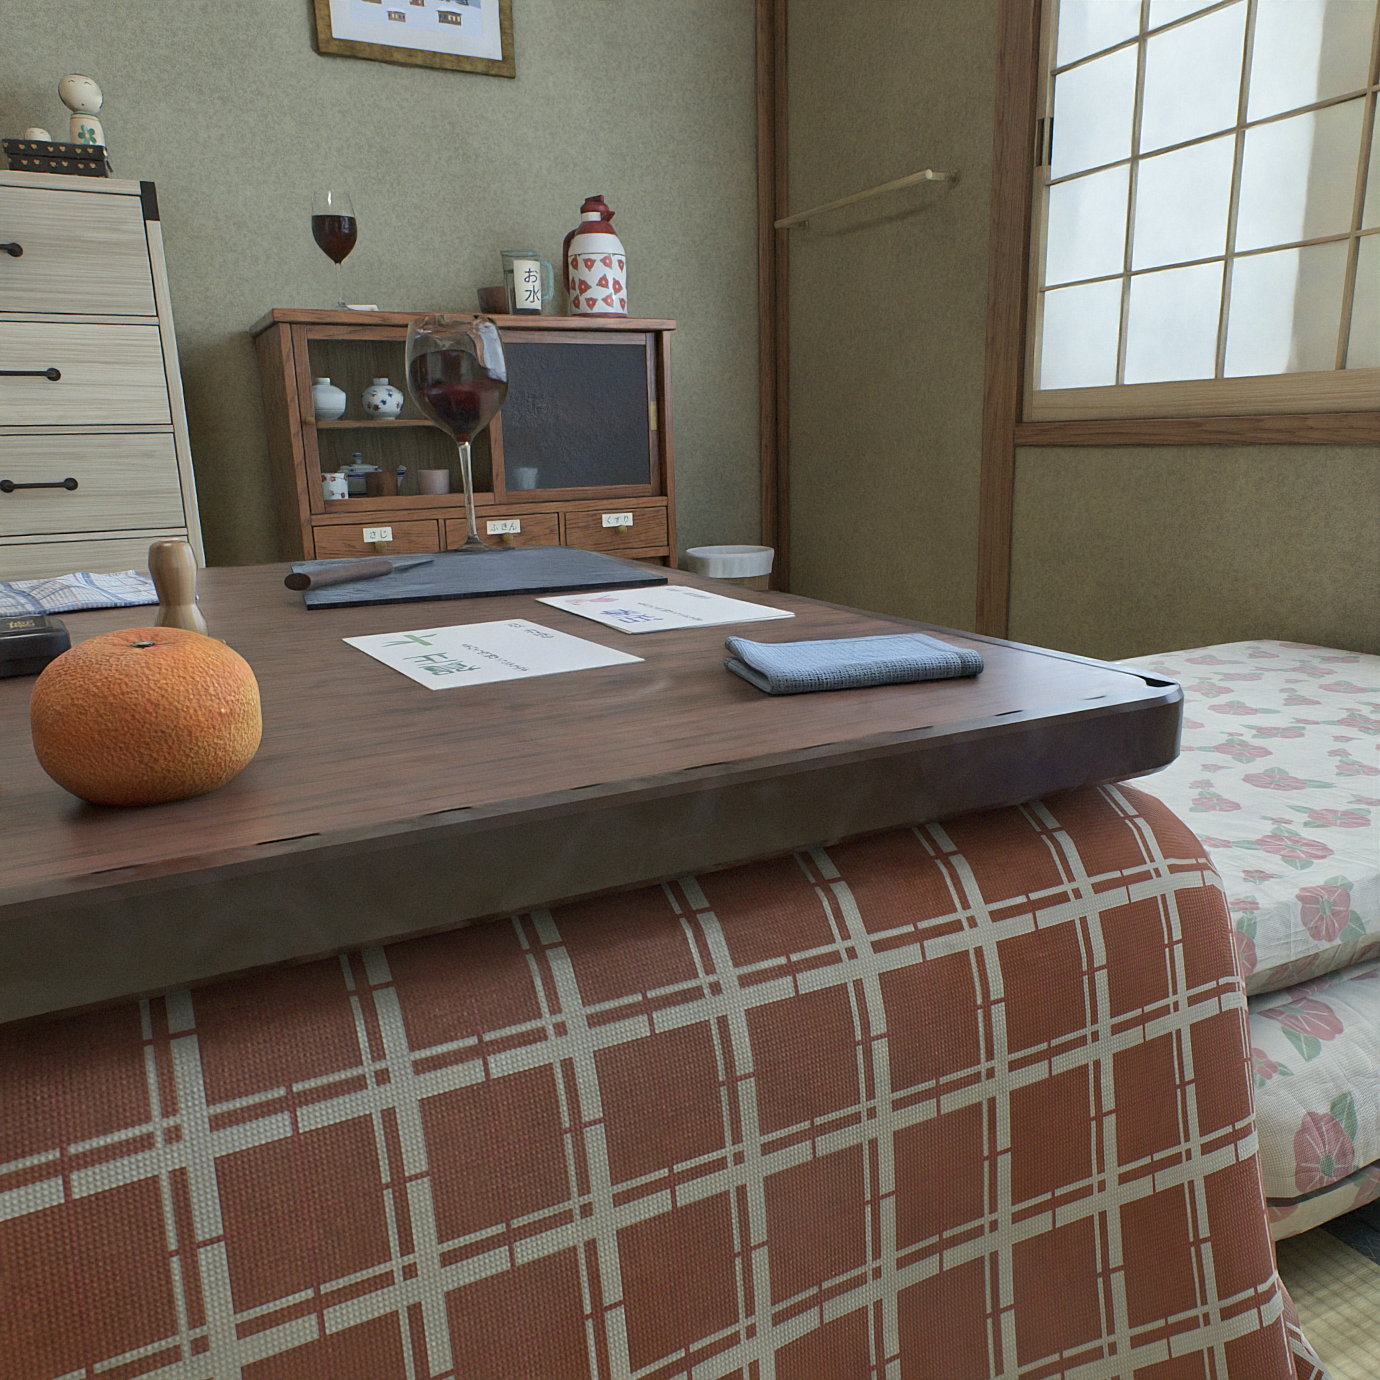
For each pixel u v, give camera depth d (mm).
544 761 379
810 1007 372
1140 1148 443
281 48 2431
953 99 2385
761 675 482
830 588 3028
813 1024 372
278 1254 296
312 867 302
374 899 312
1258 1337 463
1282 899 848
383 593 771
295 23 2435
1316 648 1737
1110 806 464
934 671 480
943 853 418
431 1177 314
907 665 478
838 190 2778
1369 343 1706
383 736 416
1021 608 2390
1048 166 2203
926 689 468
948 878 410
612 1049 341
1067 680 478
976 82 2320
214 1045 302
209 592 831
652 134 2837
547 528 2496
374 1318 307
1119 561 2141
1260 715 1361
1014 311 2288
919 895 402
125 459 2007
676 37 2819
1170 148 1950
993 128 2293
